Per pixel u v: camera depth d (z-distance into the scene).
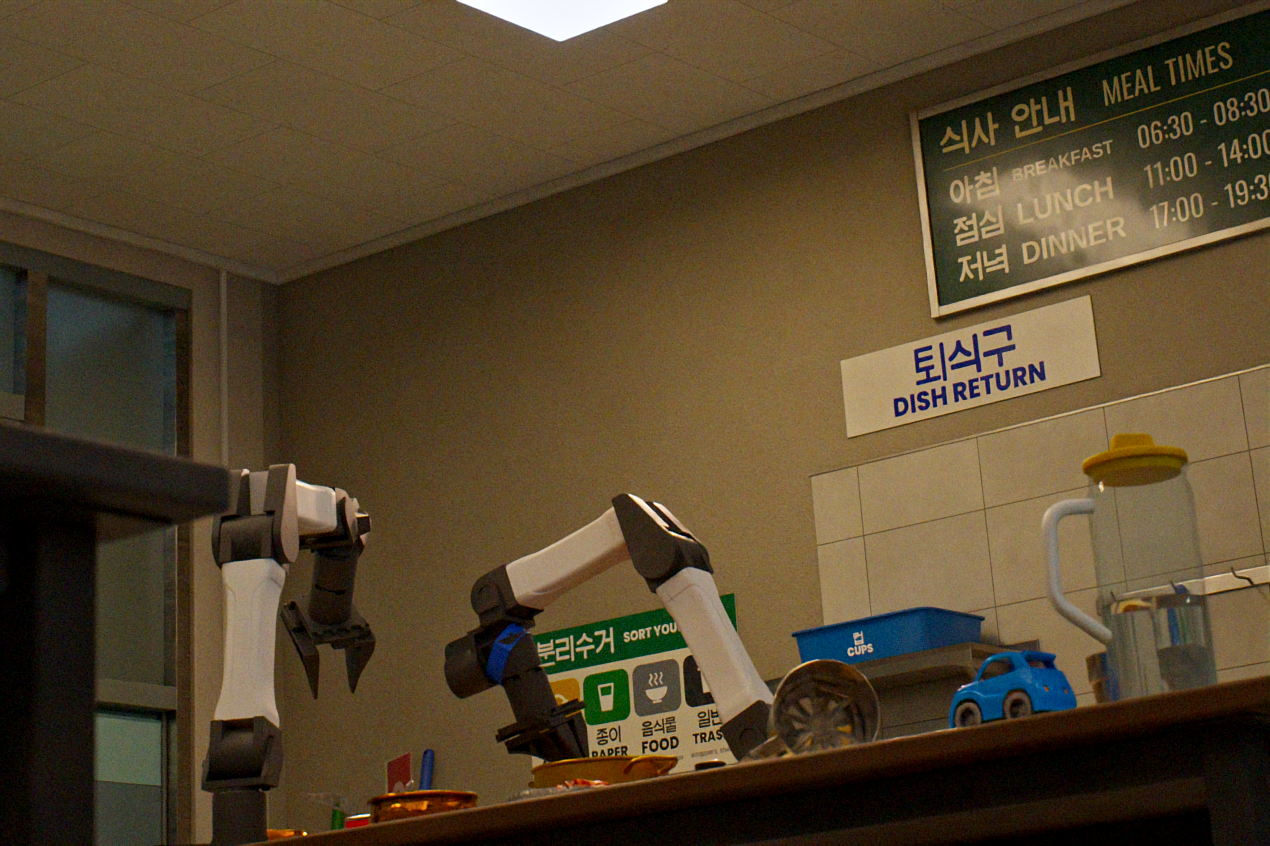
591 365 6.859
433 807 3.100
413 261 7.356
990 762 2.549
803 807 2.667
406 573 7.075
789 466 6.388
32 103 6.409
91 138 6.637
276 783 3.202
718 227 6.714
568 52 6.292
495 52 6.269
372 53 6.236
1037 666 5.824
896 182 6.406
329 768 7.068
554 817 2.794
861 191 6.464
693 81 6.498
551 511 6.817
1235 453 5.659
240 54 6.201
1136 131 6.011
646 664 6.498
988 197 6.215
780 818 2.681
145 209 7.127
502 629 3.603
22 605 1.431
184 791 6.903
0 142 6.630
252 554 3.342
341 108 6.540
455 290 7.228
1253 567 5.566
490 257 7.178
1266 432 5.627
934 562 6.057
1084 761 2.487
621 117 6.692
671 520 3.533
